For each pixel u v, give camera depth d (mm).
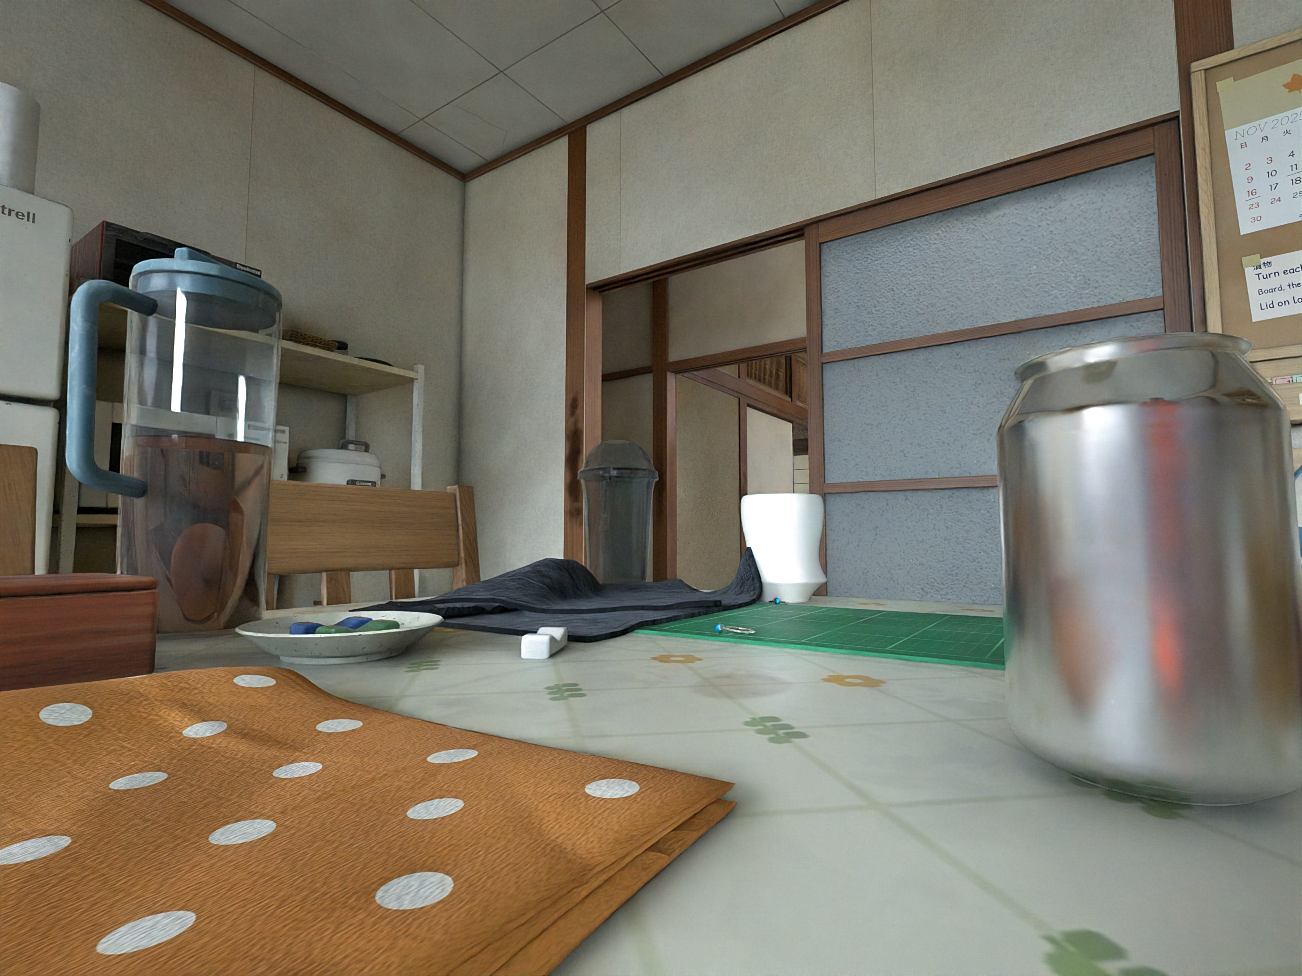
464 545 893
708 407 4083
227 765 166
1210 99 1420
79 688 195
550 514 2489
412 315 2661
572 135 2550
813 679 295
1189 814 150
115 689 200
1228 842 136
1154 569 153
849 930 105
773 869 125
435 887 103
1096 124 1550
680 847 127
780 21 2039
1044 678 170
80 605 280
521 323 2649
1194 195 1435
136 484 409
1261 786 145
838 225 1921
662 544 3624
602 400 3957
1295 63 1344
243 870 112
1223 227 1394
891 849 133
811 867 126
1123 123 1519
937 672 311
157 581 305
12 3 1698
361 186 2497
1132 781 154
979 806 154
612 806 135
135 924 96
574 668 320
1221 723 146
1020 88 1649
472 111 2474
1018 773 176
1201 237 1410
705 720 228
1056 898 115
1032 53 1638
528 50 2166
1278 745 146
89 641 282
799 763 184
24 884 108
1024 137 1636
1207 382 154
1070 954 99
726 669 318
